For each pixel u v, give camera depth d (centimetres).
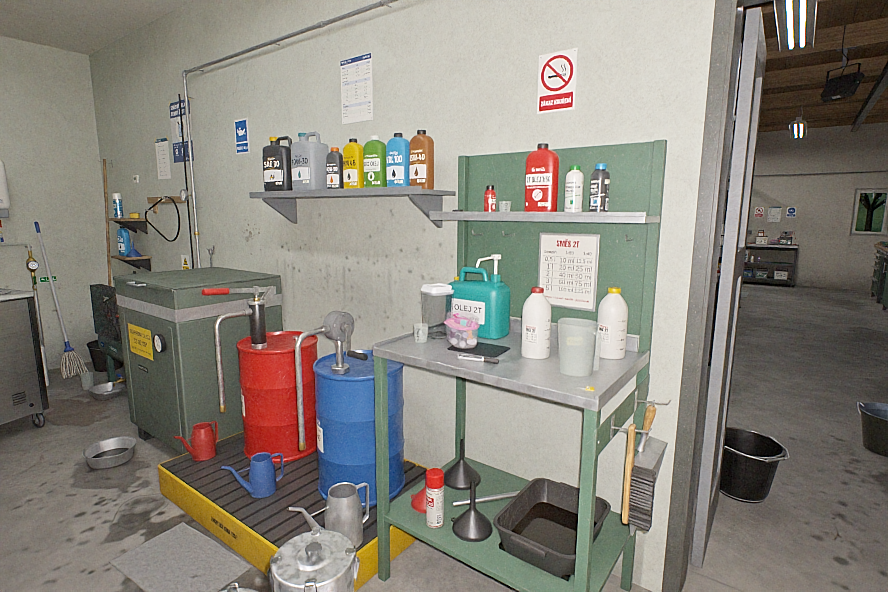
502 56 185.2
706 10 143.6
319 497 209.0
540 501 181.7
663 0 150.0
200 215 339.2
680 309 158.7
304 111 258.4
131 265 405.6
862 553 196.7
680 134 152.0
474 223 199.1
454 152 204.1
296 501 207.0
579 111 170.2
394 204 228.3
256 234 300.5
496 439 210.2
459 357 154.0
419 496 181.2
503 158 187.3
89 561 190.5
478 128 195.6
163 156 360.7
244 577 182.6
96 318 361.6
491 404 209.4
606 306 153.2
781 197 933.3
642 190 158.2
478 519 165.6
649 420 148.5
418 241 222.3
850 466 264.5
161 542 201.3
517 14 179.3
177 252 367.3
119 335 357.3
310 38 248.3
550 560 145.8
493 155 189.7
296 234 276.3
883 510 225.4
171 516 219.1
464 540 162.7
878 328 585.0
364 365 211.4
